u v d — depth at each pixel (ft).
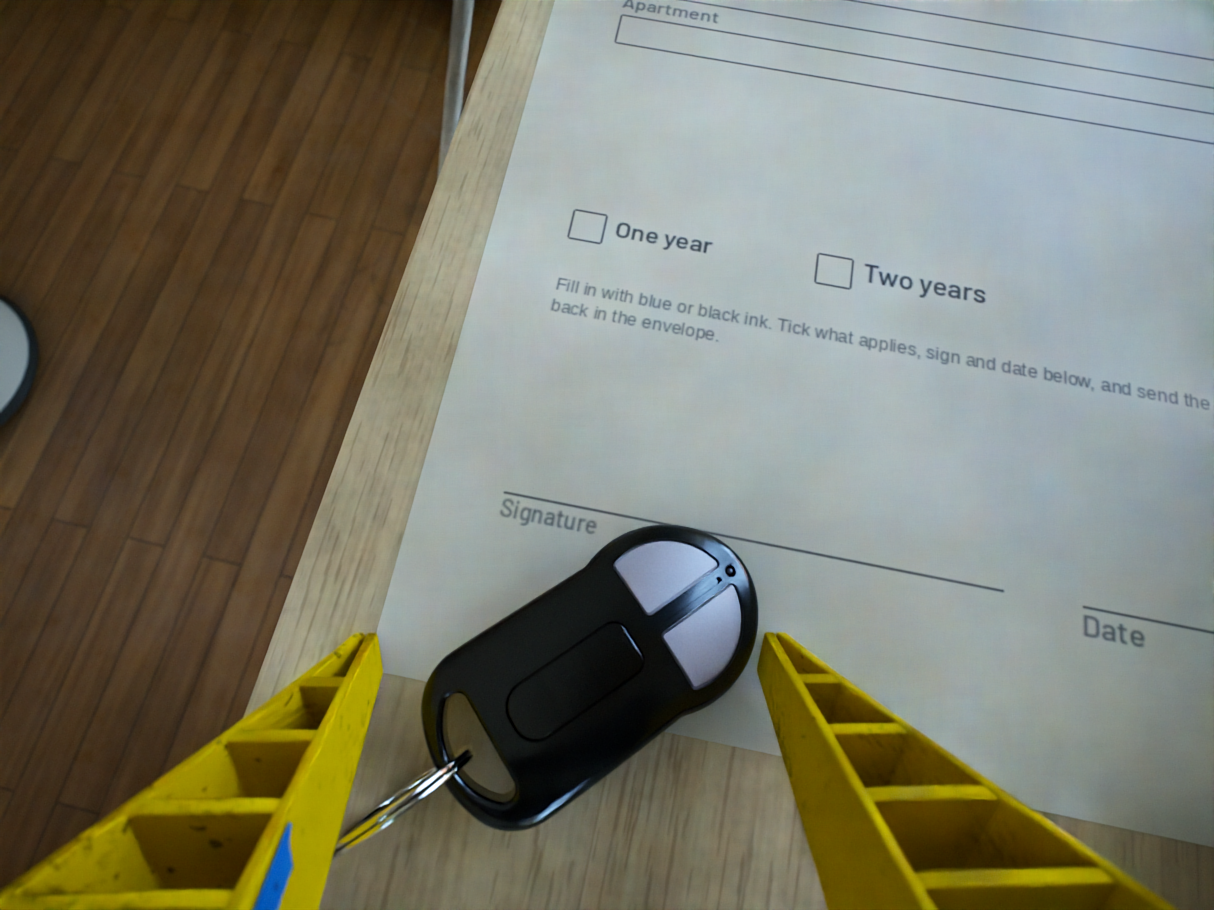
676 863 0.385
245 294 3.181
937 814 0.275
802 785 0.327
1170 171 0.531
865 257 0.503
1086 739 0.407
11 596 2.758
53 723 2.620
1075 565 0.438
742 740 0.403
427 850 0.385
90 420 2.985
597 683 0.354
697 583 0.385
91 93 3.507
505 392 0.466
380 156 3.424
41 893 0.224
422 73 3.585
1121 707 0.412
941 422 0.465
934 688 0.414
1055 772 0.401
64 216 3.288
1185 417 0.469
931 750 0.299
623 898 0.379
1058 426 0.466
